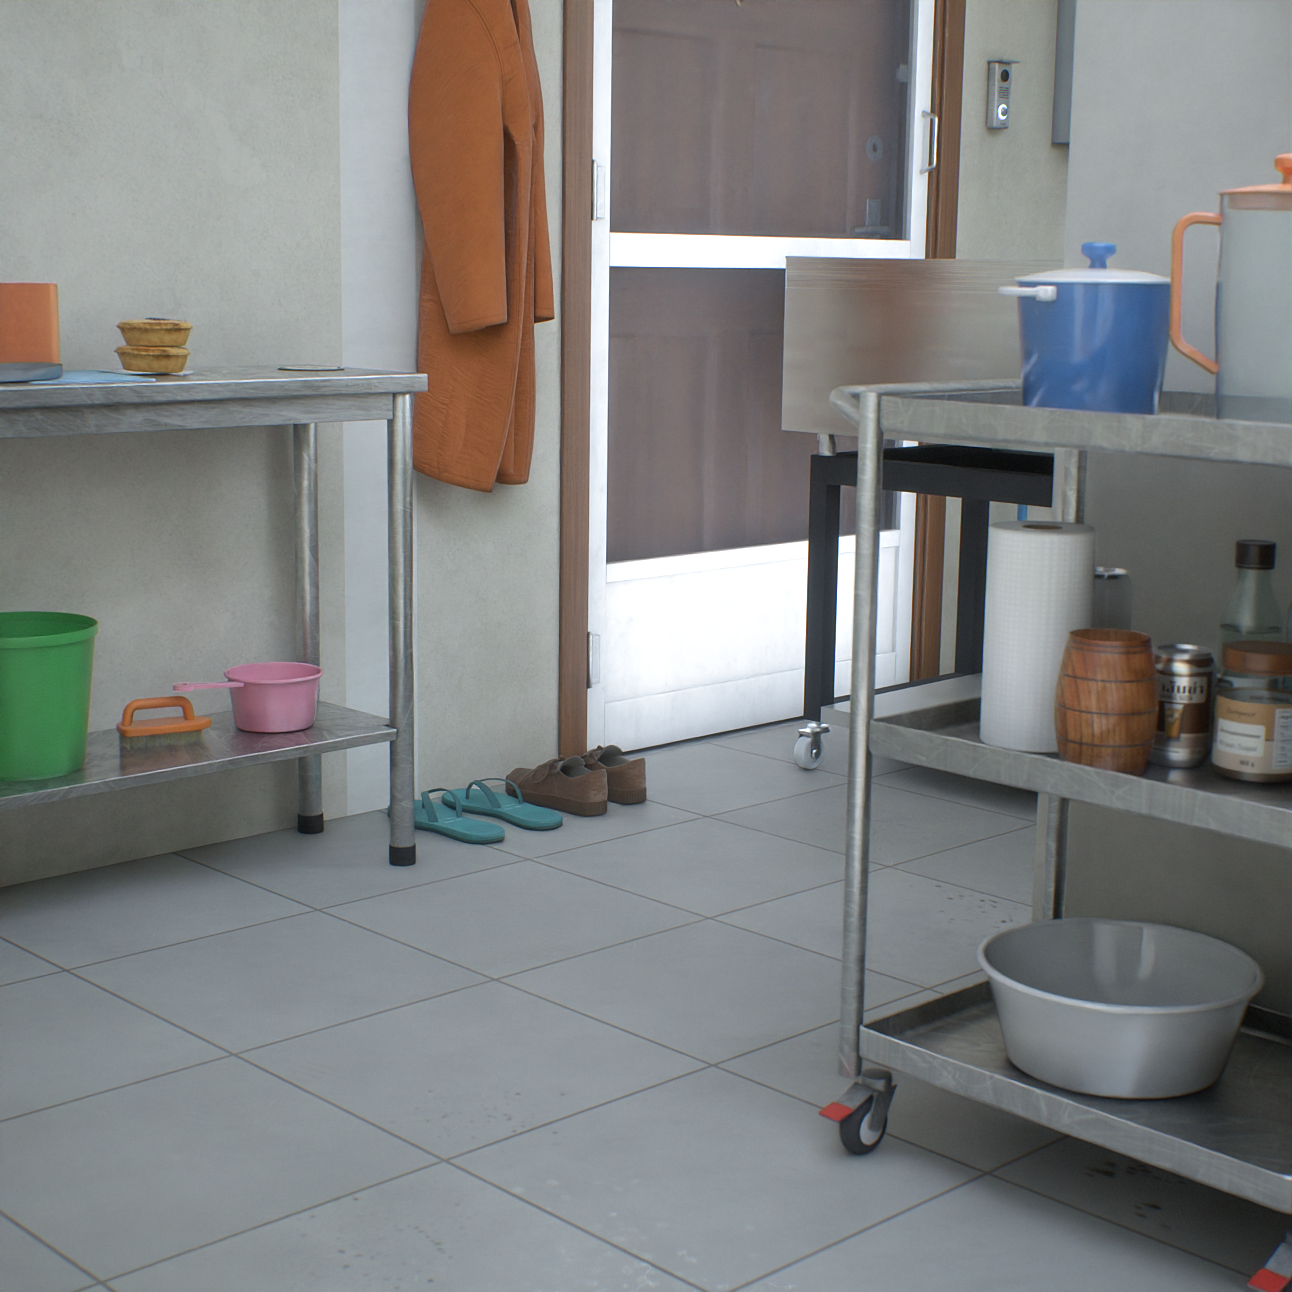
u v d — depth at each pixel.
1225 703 2.027
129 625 3.220
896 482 3.724
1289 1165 1.946
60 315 3.070
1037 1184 2.165
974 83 4.436
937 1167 2.203
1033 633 2.118
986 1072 2.083
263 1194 2.117
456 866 3.272
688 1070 2.458
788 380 3.813
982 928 3.002
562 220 3.701
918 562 4.530
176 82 3.148
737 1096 2.383
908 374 3.622
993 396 2.212
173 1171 2.167
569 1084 2.411
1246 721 2.011
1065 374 2.064
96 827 3.229
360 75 3.372
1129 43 2.305
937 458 4.033
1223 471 2.280
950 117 4.380
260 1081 2.407
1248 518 2.265
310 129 3.321
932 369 3.585
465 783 3.730
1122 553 2.385
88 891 3.117
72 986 2.711
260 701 3.160
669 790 3.762
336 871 3.236
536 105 3.490
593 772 3.564
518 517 3.730
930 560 4.539
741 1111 2.341
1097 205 2.358
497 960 2.835
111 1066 2.445
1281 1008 2.303
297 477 3.344
